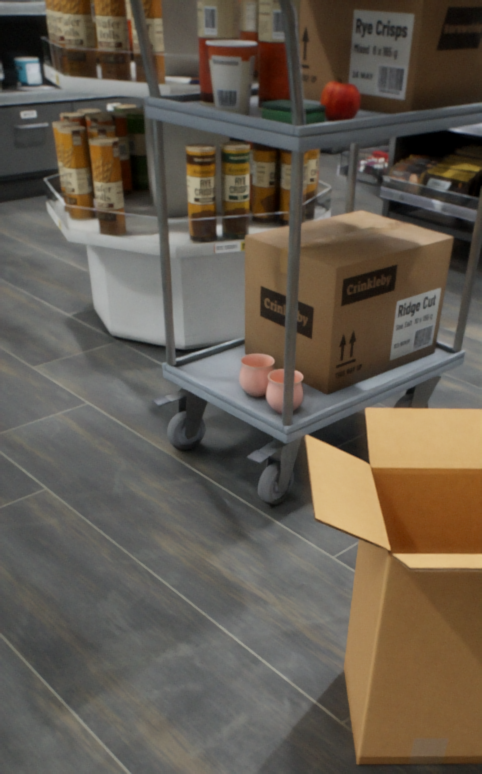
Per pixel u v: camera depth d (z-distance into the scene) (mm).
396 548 1145
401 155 3203
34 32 3738
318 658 1320
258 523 1637
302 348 1691
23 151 3654
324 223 1786
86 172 2184
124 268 2256
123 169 2437
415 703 1061
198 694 1247
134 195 2510
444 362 1834
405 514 1107
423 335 1827
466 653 1004
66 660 1299
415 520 1114
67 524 1614
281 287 1665
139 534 1593
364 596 1078
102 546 1556
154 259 2202
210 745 1166
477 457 1071
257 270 1703
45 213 3606
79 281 2849
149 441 1907
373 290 1628
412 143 3213
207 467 1814
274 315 1719
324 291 1572
